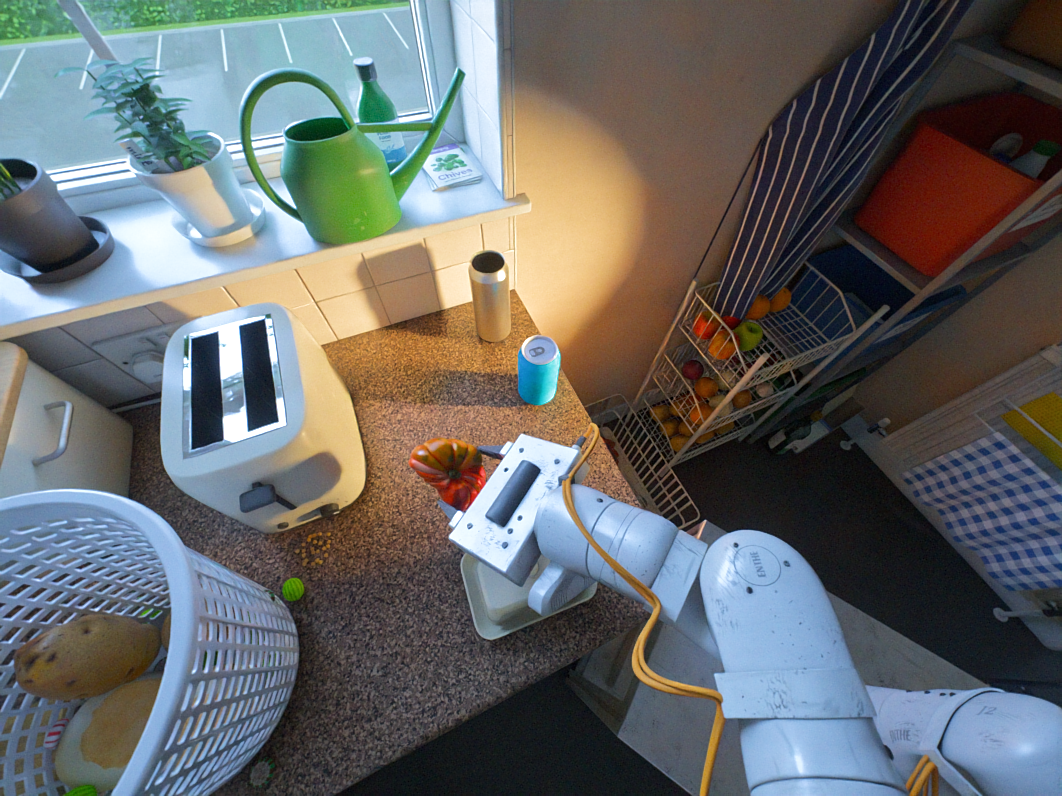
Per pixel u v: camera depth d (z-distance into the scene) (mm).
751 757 205
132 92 450
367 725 456
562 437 657
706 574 259
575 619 520
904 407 1486
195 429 444
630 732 549
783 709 200
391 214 591
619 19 523
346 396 637
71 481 499
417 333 762
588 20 510
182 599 277
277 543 556
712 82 652
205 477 412
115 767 382
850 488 1586
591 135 638
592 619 520
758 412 1624
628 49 558
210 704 300
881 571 1425
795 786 182
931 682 591
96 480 535
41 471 466
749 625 227
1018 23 724
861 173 864
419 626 509
